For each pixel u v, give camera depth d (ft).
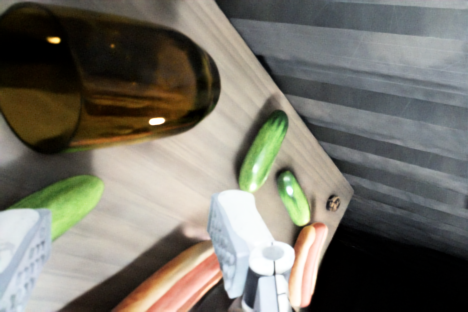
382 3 0.746
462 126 0.963
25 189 0.593
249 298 0.264
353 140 1.434
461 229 1.843
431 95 0.976
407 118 1.029
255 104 1.081
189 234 0.938
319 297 8.164
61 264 0.665
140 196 0.788
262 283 0.243
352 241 4.131
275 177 1.251
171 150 0.839
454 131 0.988
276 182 1.262
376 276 11.081
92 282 0.725
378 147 1.387
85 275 0.710
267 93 1.123
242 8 0.914
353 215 2.745
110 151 0.709
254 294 0.261
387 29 0.744
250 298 0.263
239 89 1.006
